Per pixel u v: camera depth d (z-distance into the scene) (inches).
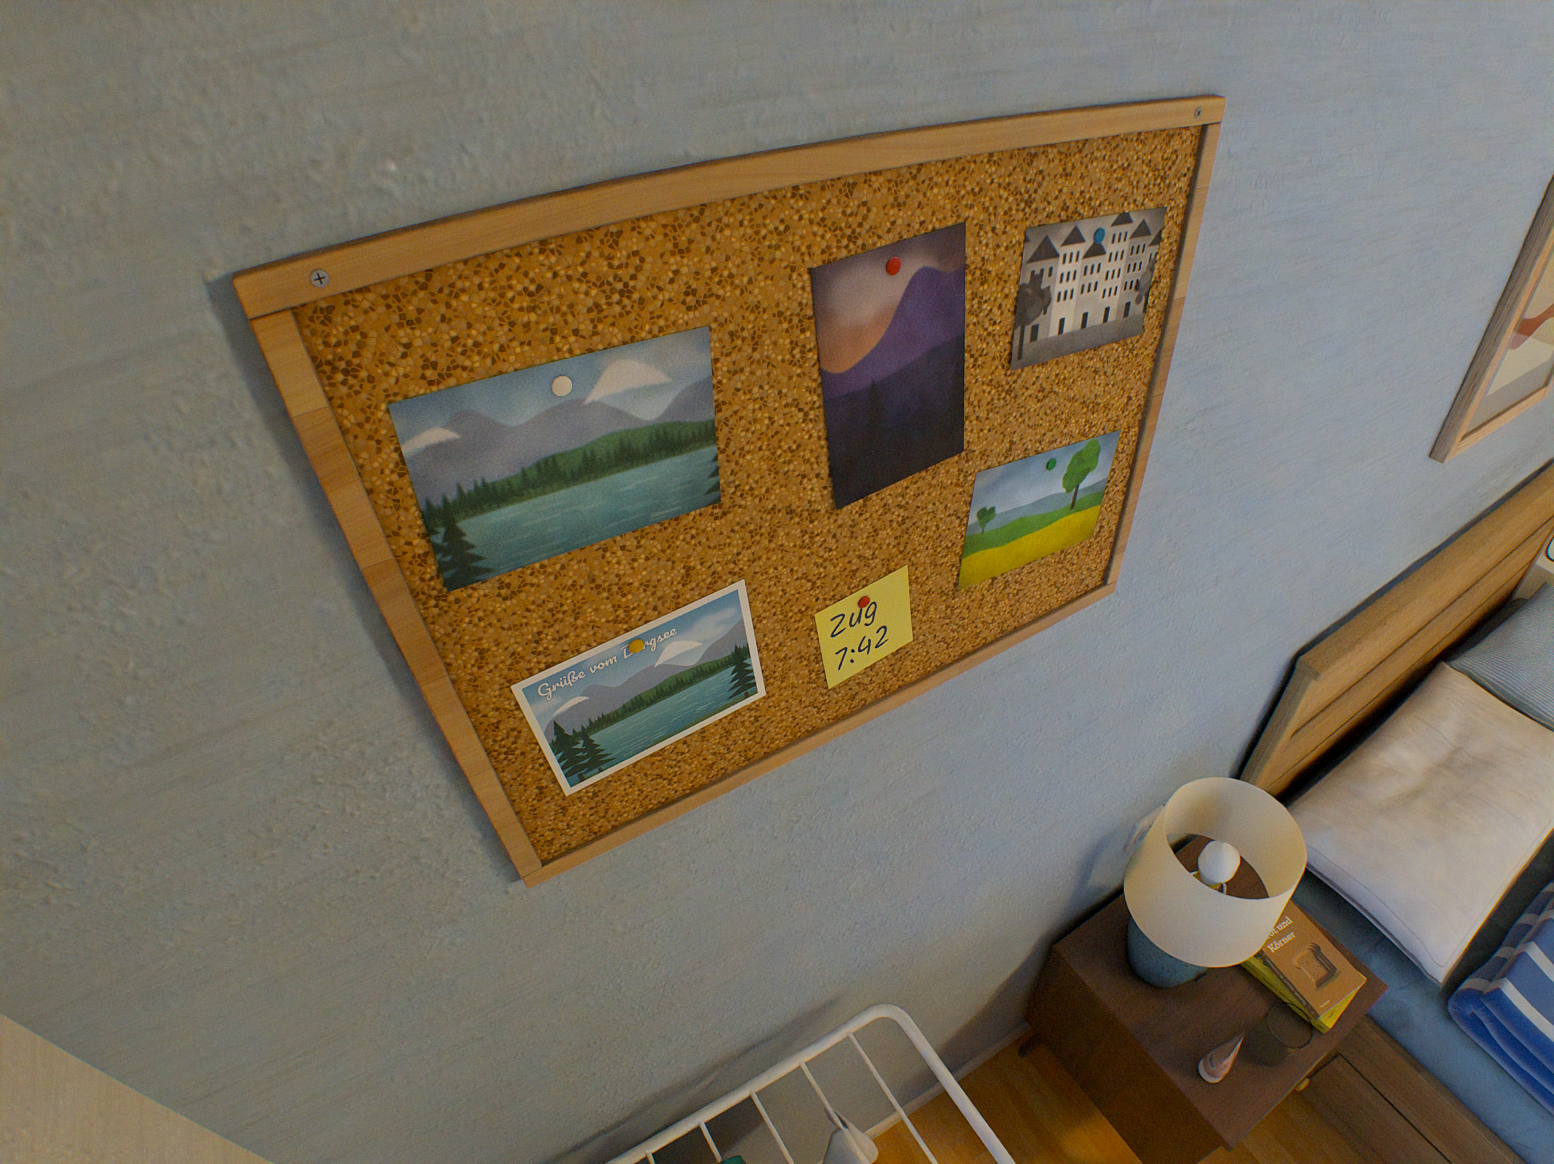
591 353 14.10
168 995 17.17
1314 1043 45.64
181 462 11.71
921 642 24.46
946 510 21.65
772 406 16.84
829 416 17.72
